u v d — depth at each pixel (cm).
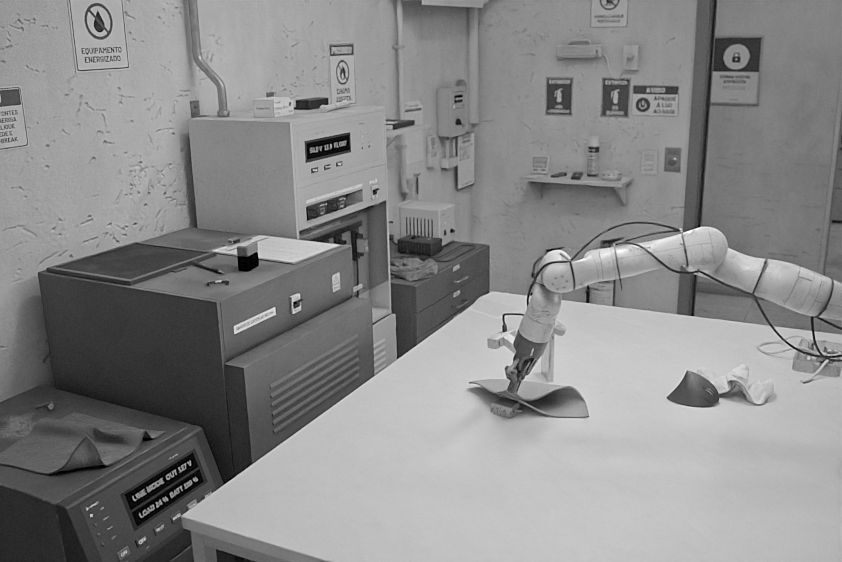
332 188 268.8
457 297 346.1
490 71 450.4
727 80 552.2
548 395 209.4
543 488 169.2
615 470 175.5
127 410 205.9
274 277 209.4
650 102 415.1
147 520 178.0
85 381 221.1
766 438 187.6
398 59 378.6
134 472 178.0
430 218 362.5
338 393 230.8
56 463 179.8
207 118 262.4
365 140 283.0
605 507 161.8
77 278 212.0
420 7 395.9
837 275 630.8
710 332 254.9
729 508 160.3
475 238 481.1
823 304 171.1
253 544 154.5
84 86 231.2
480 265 363.8
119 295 205.8
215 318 192.4
